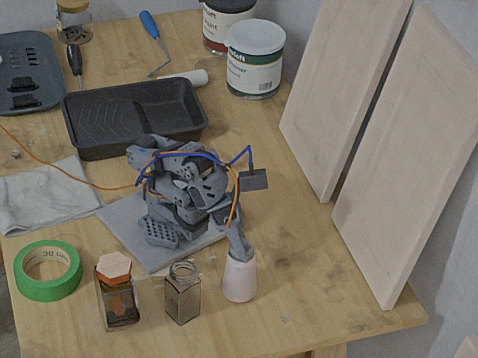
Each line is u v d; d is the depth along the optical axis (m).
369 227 1.530
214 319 1.480
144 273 1.546
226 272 1.477
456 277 1.462
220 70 1.976
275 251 1.594
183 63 1.990
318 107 1.679
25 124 1.821
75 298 1.501
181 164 1.439
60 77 1.898
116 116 1.804
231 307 1.499
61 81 1.889
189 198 1.482
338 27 1.608
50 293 1.480
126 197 1.658
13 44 2.013
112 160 1.752
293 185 1.718
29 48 1.998
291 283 1.541
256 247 1.599
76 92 1.818
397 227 1.457
